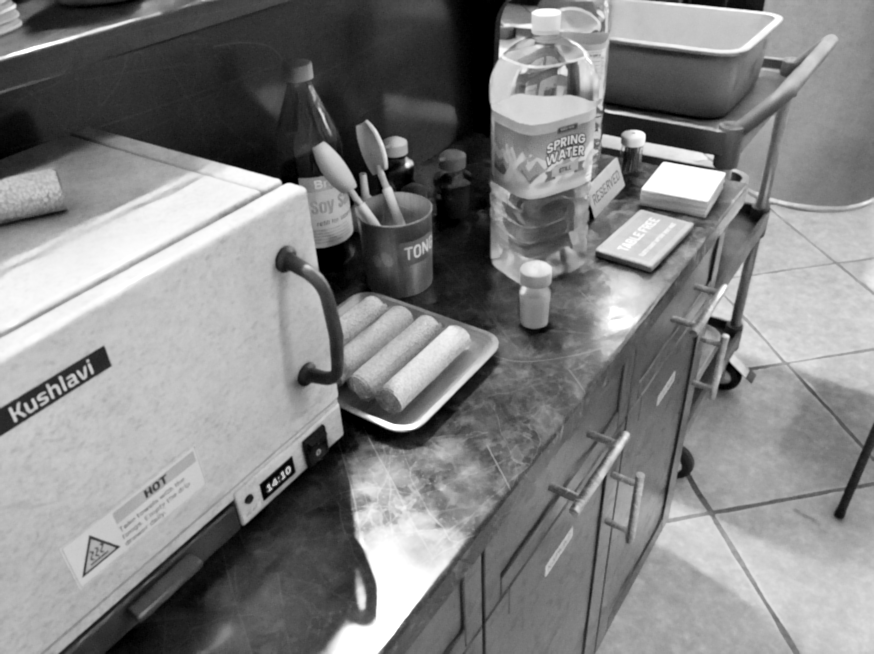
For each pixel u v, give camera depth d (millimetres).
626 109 1450
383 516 641
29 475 437
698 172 1111
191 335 509
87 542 487
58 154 636
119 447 486
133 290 459
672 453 1408
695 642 1443
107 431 474
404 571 595
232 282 526
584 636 1235
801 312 2309
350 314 831
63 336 428
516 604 859
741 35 1525
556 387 768
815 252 2594
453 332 795
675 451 1412
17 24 554
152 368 489
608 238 992
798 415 1940
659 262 949
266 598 580
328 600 576
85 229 519
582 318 865
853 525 1649
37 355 418
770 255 2590
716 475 1786
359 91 1062
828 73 2571
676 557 1604
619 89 1444
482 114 1321
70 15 583
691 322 1039
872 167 2754
